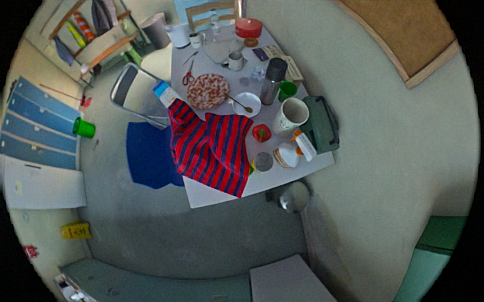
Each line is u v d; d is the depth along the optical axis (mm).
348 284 363
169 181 781
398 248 148
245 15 1085
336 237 613
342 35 308
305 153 356
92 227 1047
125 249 1030
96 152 1342
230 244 1127
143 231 1126
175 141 434
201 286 825
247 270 1042
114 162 1313
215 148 519
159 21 1259
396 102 209
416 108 140
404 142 204
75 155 1213
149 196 1232
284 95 577
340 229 578
